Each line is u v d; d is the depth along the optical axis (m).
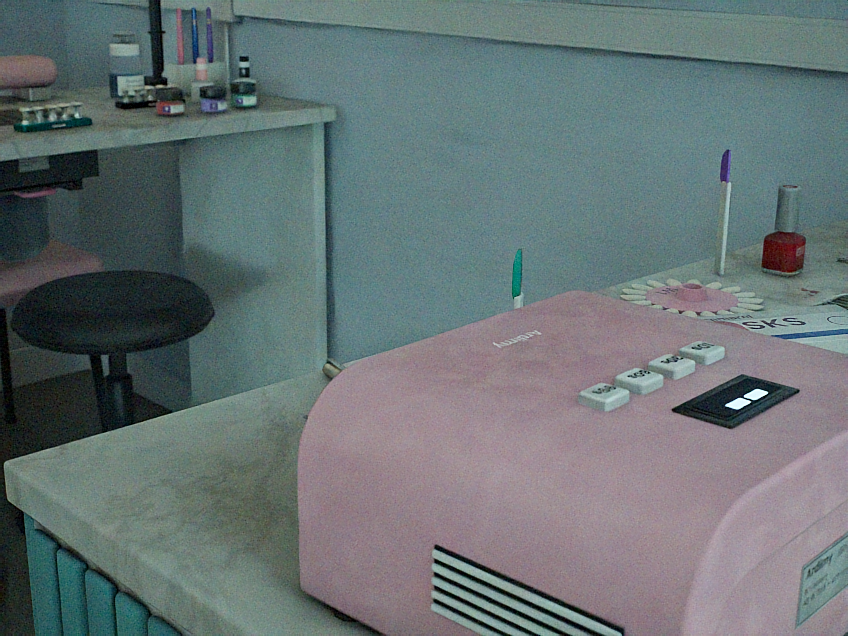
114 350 1.966
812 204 1.548
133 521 0.641
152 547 0.615
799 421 0.495
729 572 0.431
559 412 0.502
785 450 0.467
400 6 1.991
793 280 1.099
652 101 1.695
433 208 2.062
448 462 0.492
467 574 0.484
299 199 2.238
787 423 0.493
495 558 0.473
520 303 0.742
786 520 0.458
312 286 2.261
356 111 2.158
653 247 1.743
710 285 1.067
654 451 0.465
